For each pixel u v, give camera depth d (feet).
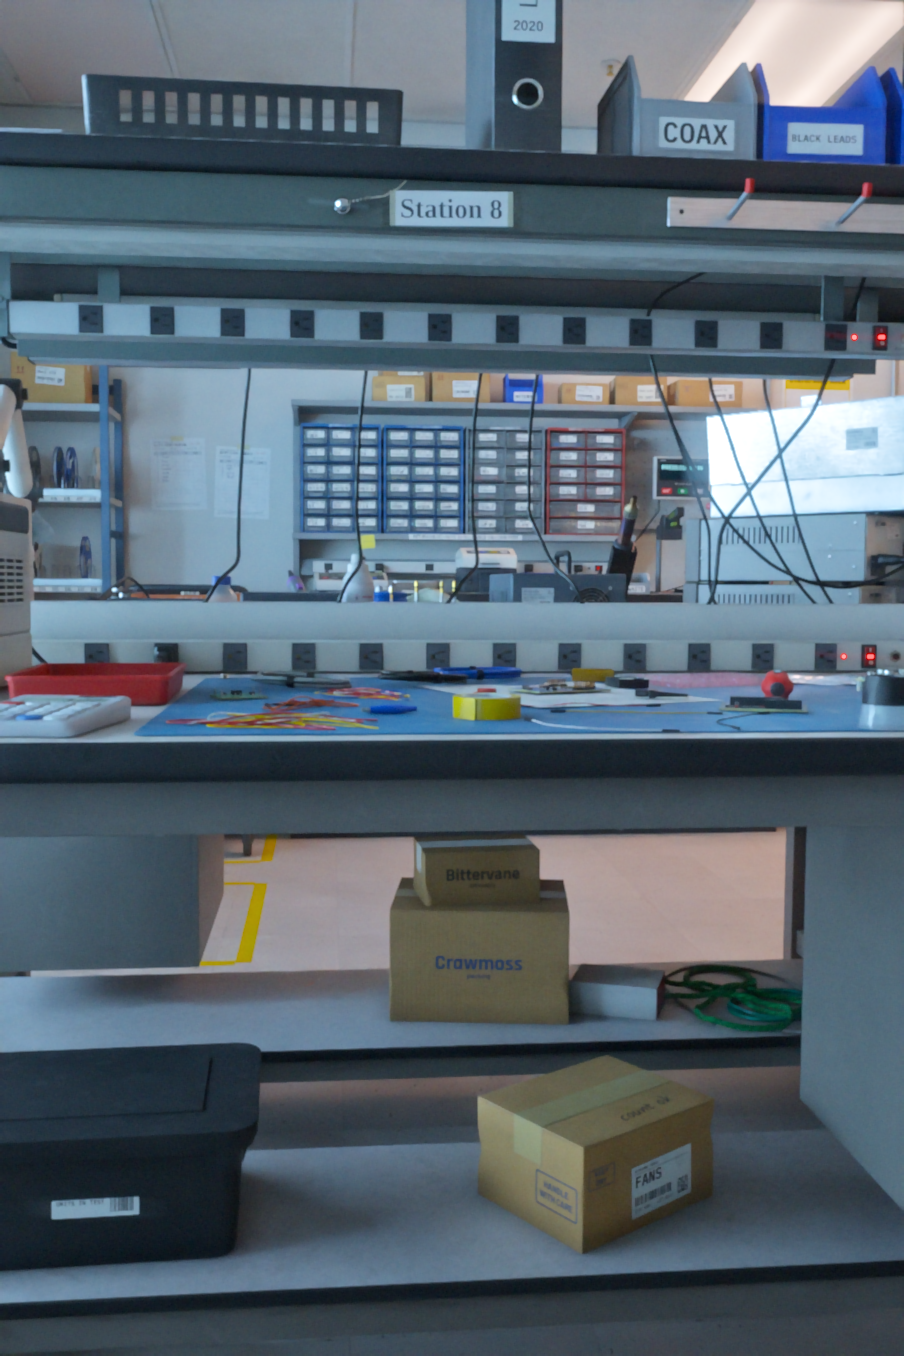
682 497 16.750
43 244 4.690
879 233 4.767
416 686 4.773
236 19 13.564
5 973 8.283
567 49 14.282
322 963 10.289
